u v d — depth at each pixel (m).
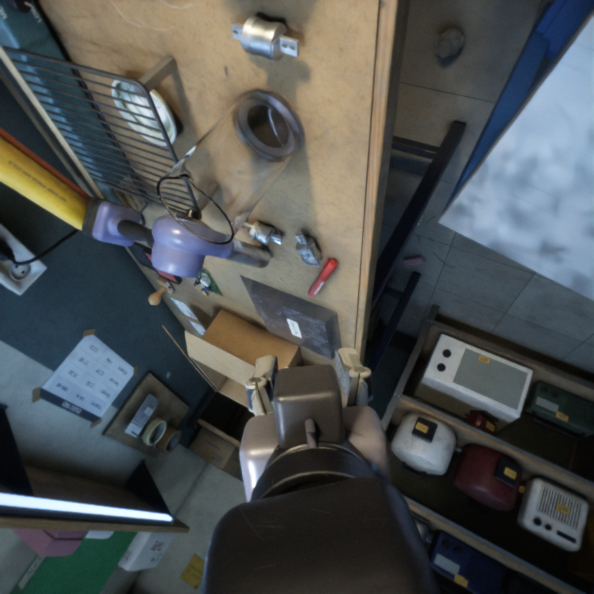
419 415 1.870
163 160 0.633
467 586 1.606
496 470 1.718
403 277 2.063
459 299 1.980
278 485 0.120
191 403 1.801
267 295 0.856
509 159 0.521
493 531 1.960
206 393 1.899
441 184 1.484
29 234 0.838
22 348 0.926
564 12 0.804
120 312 1.173
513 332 1.977
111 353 1.203
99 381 1.202
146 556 1.383
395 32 0.318
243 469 0.149
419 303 2.181
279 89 0.412
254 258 0.657
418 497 2.066
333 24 0.332
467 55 1.096
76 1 0.452
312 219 0.564
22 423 1.007
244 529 0.099
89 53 0.514
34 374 0.984
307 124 0.432
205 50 0.419
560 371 1.881
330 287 0.696
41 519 0.780
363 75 0.355
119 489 1.463
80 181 0.869
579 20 0.803
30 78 0.517
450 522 1.618
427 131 1.339
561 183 0.513
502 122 0.732
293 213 0.575
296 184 0.520
